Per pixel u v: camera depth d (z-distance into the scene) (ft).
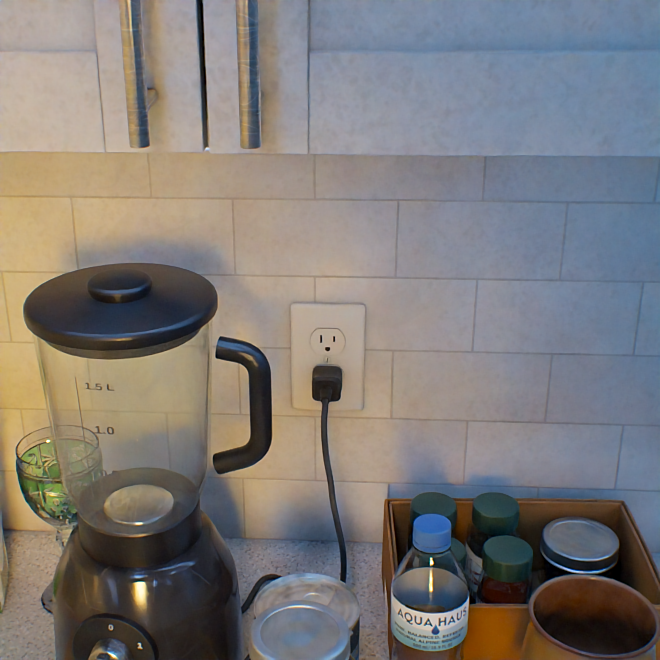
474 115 2.056
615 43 2.003
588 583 2.809
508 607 2.996
